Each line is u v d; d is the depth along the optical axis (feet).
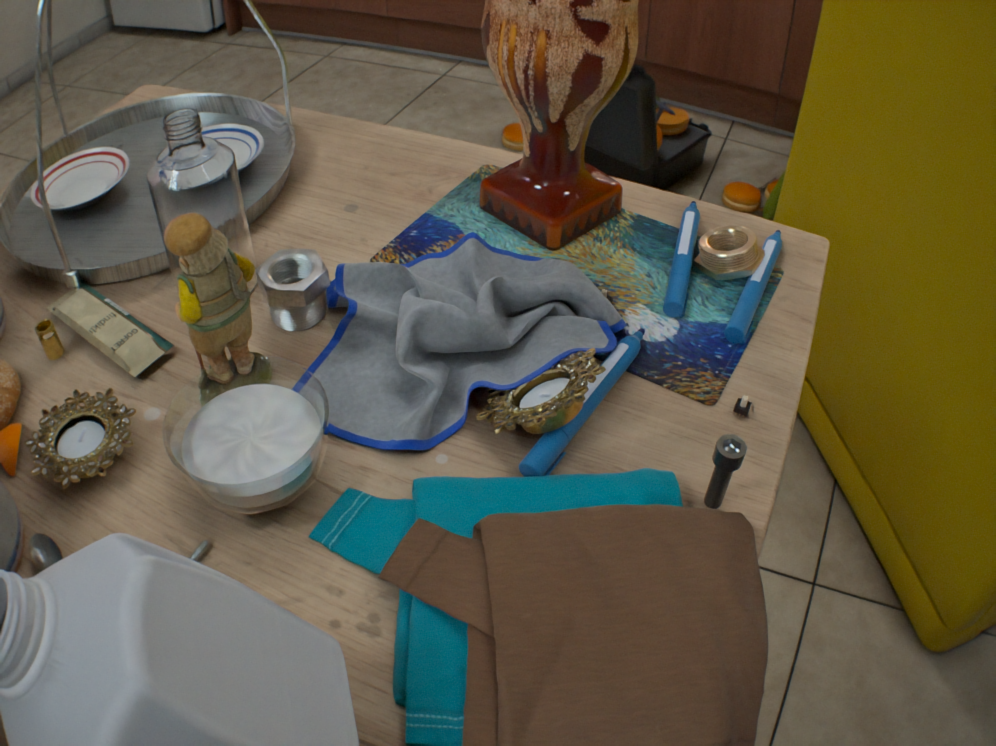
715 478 1.522
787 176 4.625
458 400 1.764
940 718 3.407
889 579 4.045
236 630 0.967
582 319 1.867
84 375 1.807
